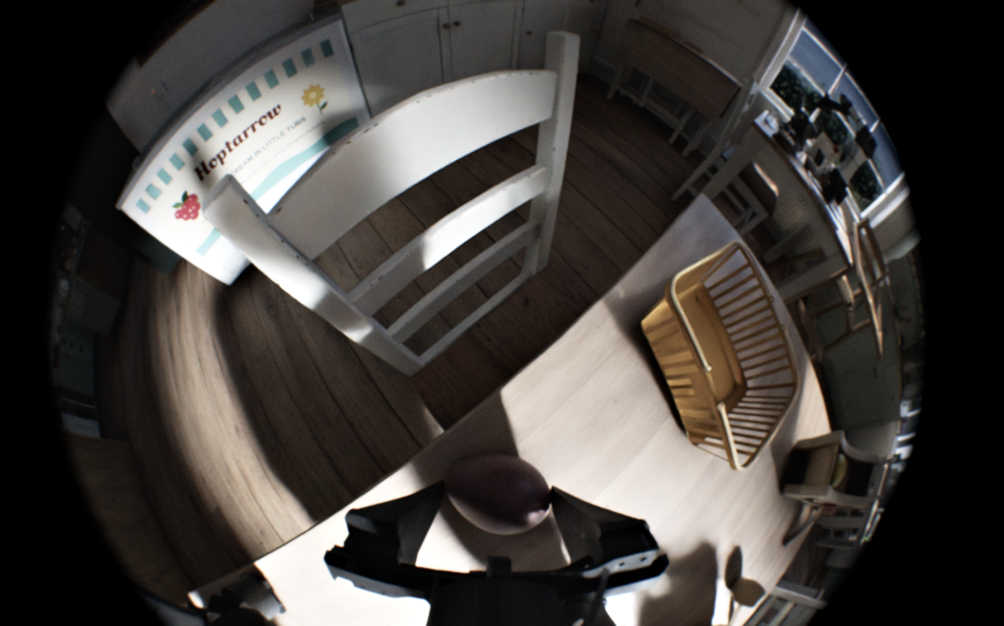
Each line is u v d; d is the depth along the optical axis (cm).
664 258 26.4
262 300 102.5
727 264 26.8
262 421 87.9
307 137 77.9
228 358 94.2
